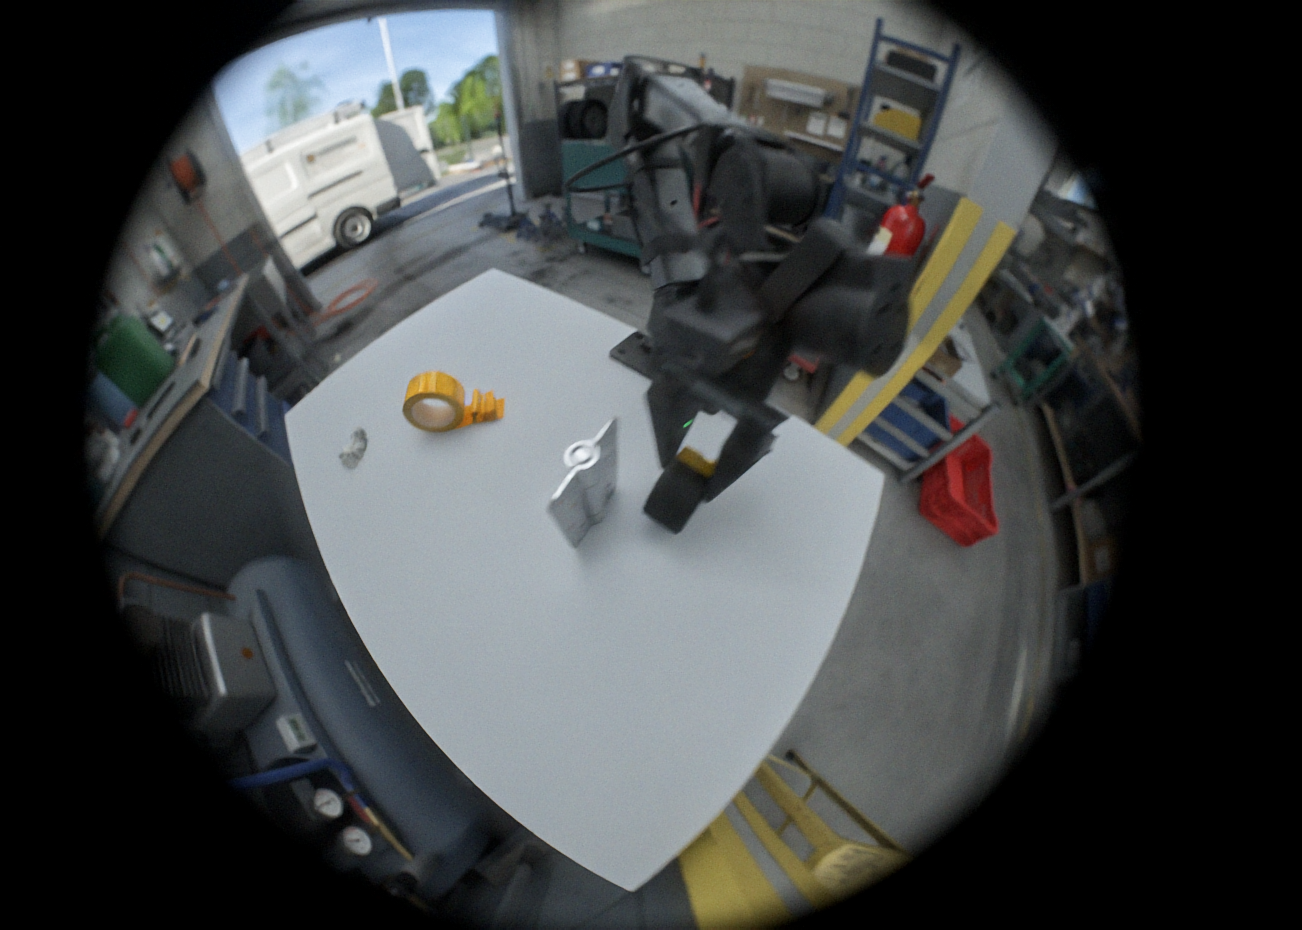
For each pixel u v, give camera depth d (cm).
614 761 17.9
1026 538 77.8
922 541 91.6
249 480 50.1
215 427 37.8
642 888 9.9
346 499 32.7
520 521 32.2
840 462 35.6
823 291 13.7
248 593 37.9
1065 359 112.3
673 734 19.4
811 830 15.4
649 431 39.0
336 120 186.1
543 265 220.3
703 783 16.0
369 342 174.2
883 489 108.0
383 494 33.5
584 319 53.1
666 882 9.7
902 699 56.4
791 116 167.3
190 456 32.6
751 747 17.8
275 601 41.5
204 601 34.8
